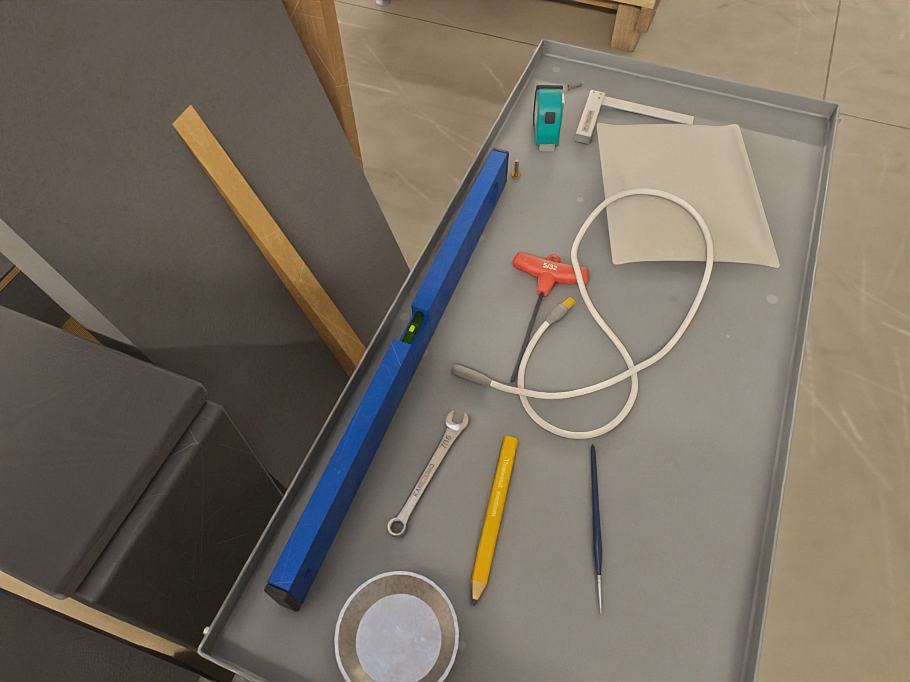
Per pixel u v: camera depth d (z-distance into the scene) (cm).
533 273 83.1
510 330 79.5
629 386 75.1
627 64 105.2
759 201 85.6
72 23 66.3
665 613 61.9
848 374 170.3
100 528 63.7
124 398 71.1
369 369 76.9
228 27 83.2
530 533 66.2
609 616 61.8
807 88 233.3
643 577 63.7
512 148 97.0
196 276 84.4
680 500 67.8
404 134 223.6
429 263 85.4
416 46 250.7
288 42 92.7
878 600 140.4
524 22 258.1
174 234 80.5
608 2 237.5
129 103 72.9
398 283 127.2
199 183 82.7
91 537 63.1
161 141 77.1
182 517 72.6
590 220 86.0
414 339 74.5
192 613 82.0
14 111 62.7
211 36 81.2
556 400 74.3
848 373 170.4
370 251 117.5
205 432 72.4
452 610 59.5
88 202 70.4
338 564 64.9
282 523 67.1
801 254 85.2
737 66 240.7
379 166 215.3
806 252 85.4
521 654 60.2
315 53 101.1
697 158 85.4
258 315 95.1
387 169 214.5
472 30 255.8
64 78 66.3
